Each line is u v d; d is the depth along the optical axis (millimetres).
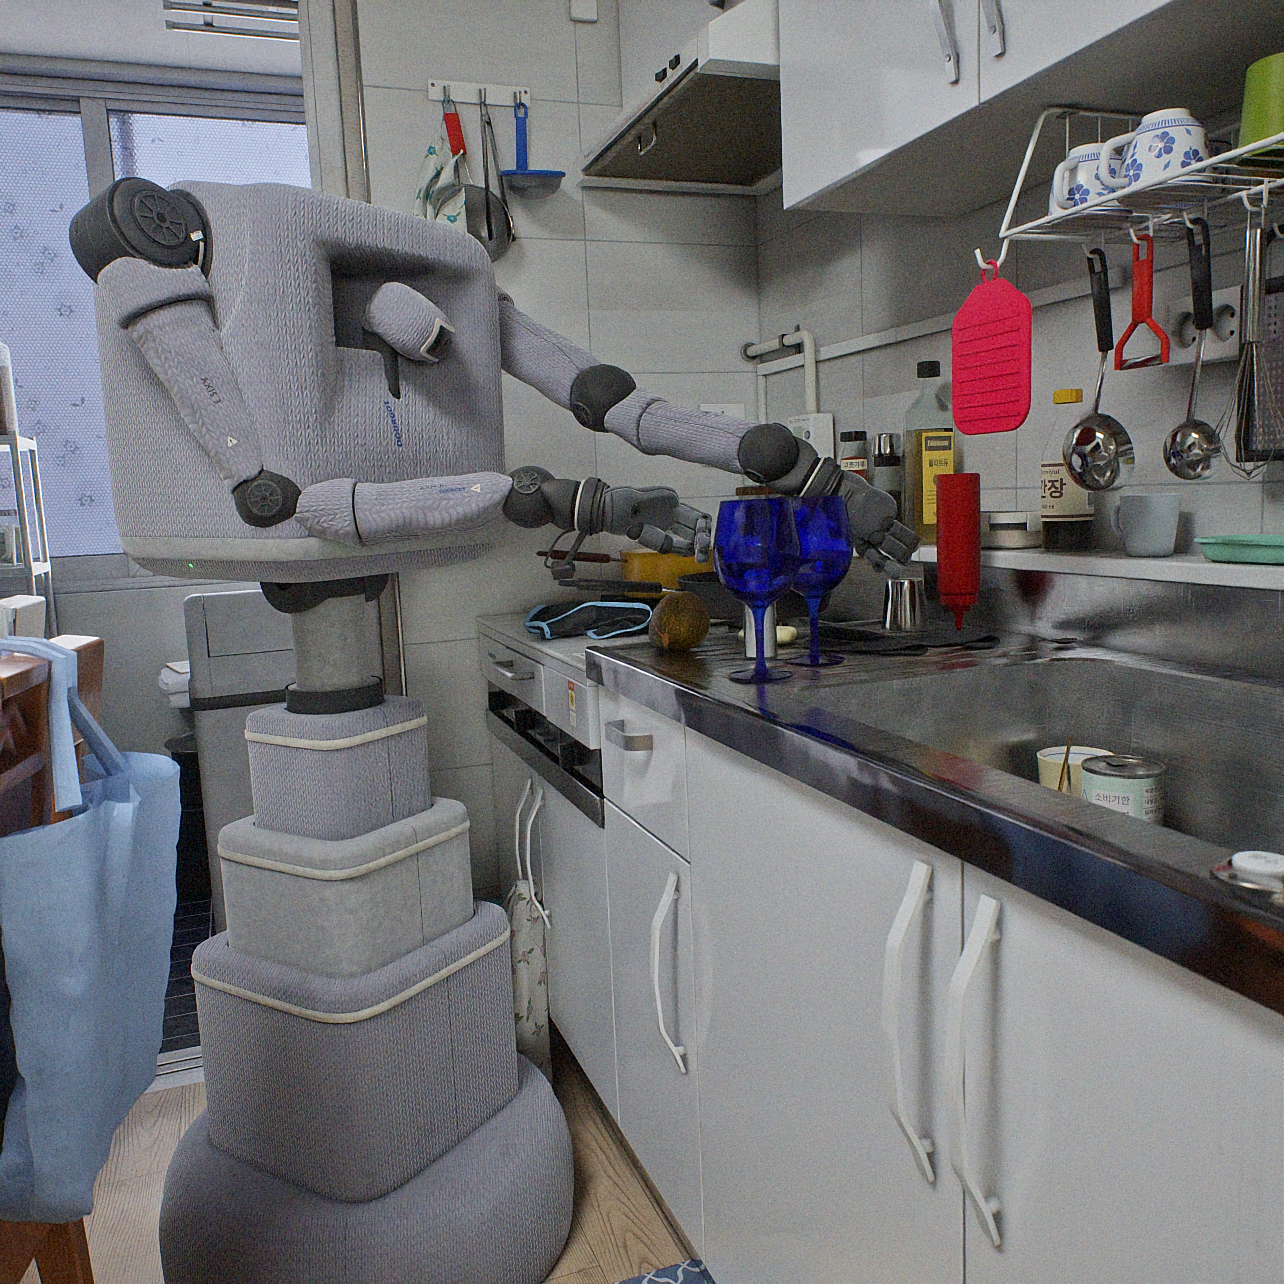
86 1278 1127
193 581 3343
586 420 1489
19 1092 904
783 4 1475
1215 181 1095
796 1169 1008
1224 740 1070
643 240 2145
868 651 1323
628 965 1434
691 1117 1259
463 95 1991
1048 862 624
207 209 1210
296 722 1413
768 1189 1072
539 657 1684
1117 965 601
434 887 1487
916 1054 800
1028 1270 698
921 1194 810
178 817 1067
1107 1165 622
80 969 898
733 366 2239
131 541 1354
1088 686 1225
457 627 2102
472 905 1568
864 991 863
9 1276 998
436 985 1441
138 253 1154
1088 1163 637
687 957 1227
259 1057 1419
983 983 717
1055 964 649
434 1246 1349
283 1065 1394
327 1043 1347
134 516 1341
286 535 1225
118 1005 1005
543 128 2054
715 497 2257
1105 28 960
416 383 1399
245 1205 1376
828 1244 960
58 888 881
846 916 880
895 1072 765
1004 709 1214
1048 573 1363
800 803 938
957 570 1406
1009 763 1222
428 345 1324
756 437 1307
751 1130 1099
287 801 1439
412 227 1347
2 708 889
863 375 1901
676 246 2169
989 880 701
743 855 1059
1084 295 1398
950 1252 780
